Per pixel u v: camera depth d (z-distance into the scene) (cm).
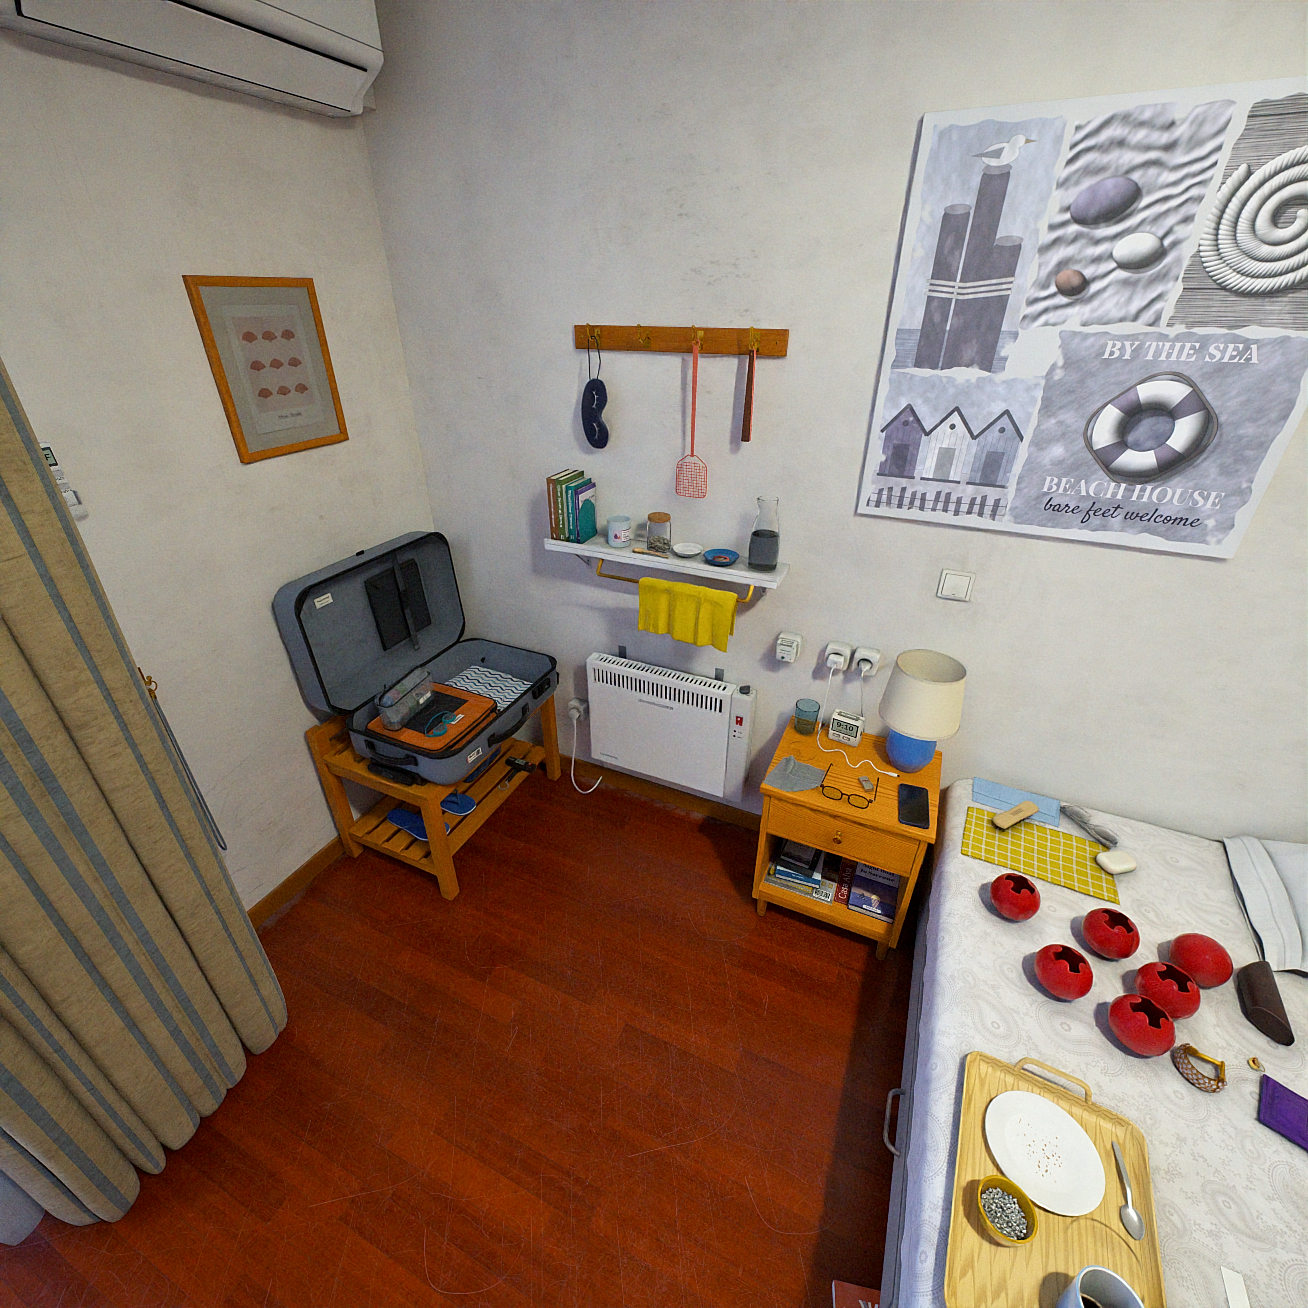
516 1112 151.6
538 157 159.2
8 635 96.7
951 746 184.8
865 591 174.5
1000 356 136.3
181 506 152.3
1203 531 135.3
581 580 214.3
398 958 186.7
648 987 179.0
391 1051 163.8
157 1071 131.9
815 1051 163.9
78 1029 116.1
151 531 147.5
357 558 194.1
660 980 180.8
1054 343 131.4
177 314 143.2
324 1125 149.2
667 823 234.4
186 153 138.4
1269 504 130.3
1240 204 111.9
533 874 213.8
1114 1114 105.4
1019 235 126.1
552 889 208.4
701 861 218.7
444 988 178.7
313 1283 125.4
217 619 165.9
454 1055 163.0
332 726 199.4
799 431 162.7
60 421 128.3
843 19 124.1
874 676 184.9
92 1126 122.6
